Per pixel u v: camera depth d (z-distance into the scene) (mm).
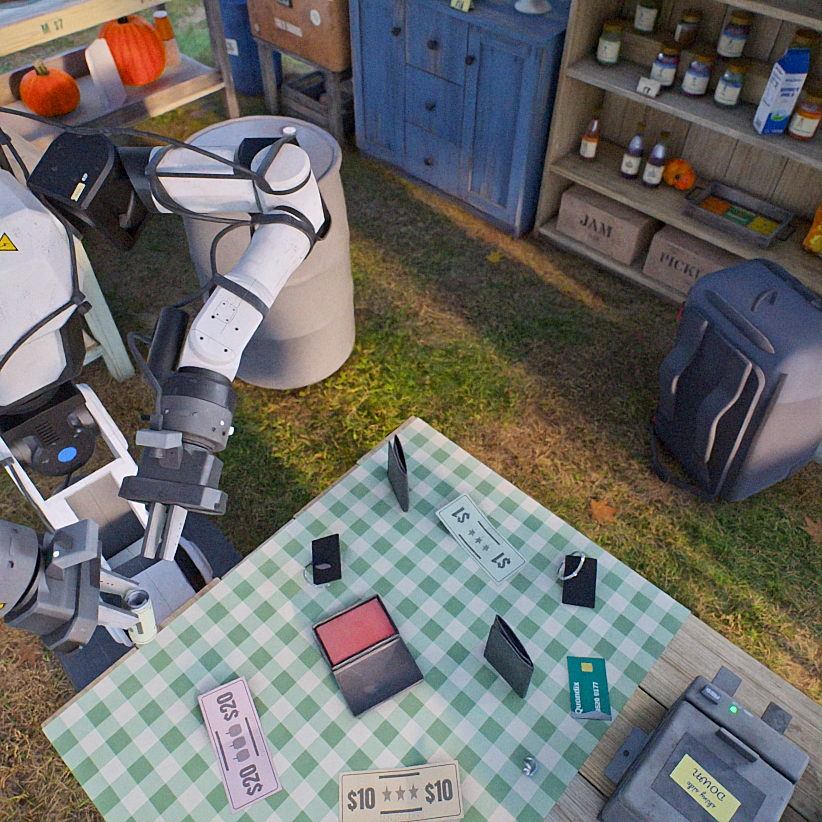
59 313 965
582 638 1048
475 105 2678
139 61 3152
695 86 2250
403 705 984
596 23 2415
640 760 832
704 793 801
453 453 1270
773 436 1821
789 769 823
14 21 2607
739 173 2533
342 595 1091
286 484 2141
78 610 680
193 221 1953
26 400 1047
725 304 1709
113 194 996
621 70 2412
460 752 945
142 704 984
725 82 2186
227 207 1003
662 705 990
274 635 1049
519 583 1106
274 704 985
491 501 1204
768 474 1990
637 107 2659
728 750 832
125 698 989
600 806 904
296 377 2321
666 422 2078
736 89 2185
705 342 1799
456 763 922
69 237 966
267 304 879
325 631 1039
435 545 1149
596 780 924
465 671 1016
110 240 1031
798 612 1878
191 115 3612
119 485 1221
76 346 1068
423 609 1077
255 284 883
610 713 977
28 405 1095
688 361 1854
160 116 3600
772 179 2465
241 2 3698
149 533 804
